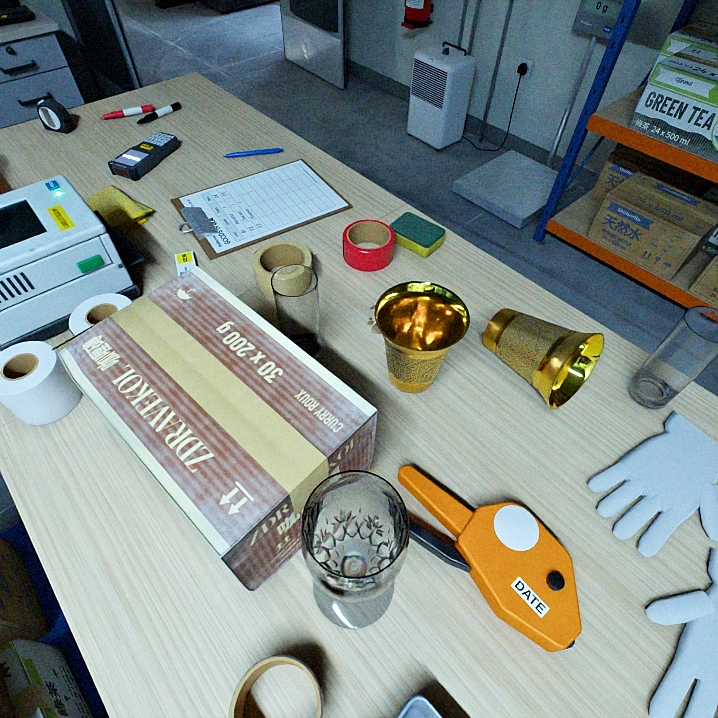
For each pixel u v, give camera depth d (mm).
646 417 668
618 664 483
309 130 2932
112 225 891
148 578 528
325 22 3009
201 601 514
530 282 841
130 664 477
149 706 456
